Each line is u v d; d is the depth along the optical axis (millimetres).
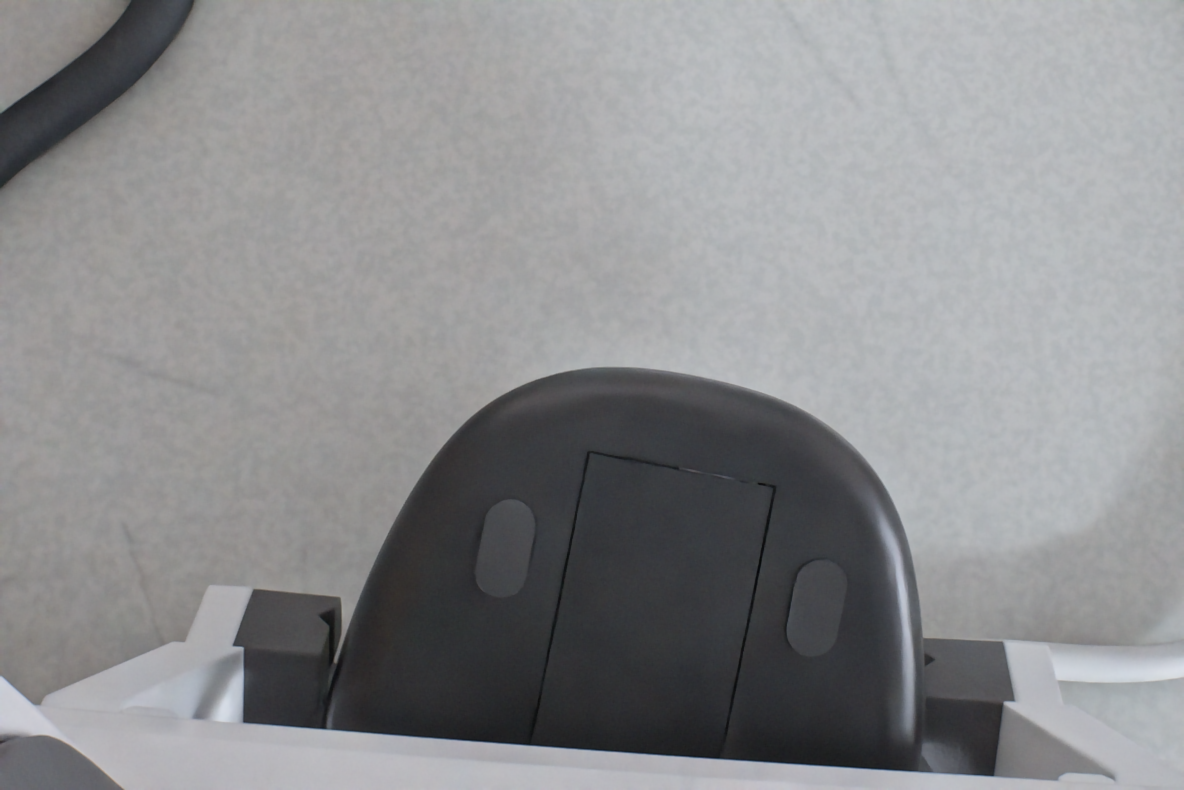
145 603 316
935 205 343
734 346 334
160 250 330
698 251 338
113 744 241
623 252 337
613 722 274
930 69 349
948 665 288
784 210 341
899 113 347
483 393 329
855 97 347
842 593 274
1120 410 337
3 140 325
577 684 274
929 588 327
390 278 332
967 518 330
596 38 346
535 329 332
